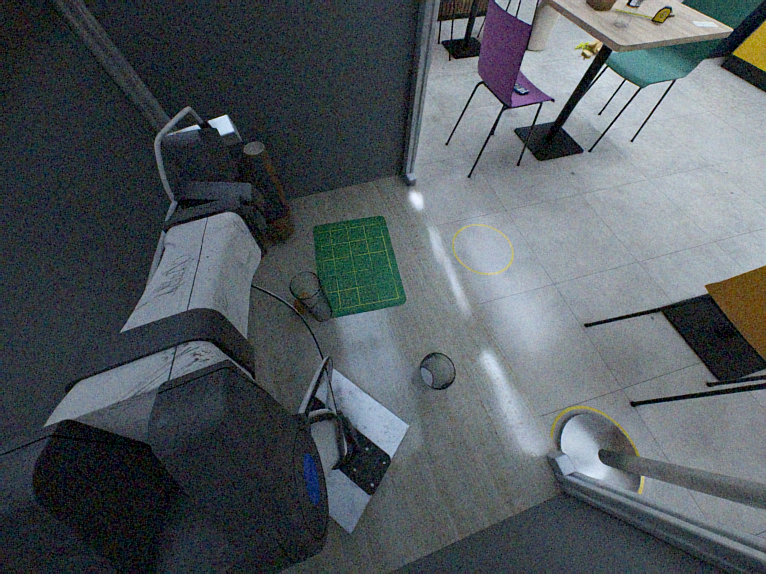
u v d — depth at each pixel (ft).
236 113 1.718
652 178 5.941
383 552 1.353
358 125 2.053
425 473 1.509
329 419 1.084
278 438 0.388
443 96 7.461
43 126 0.904
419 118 2.063
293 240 2.274
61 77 1.033
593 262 4.881
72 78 1.085
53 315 0.771
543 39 8.493
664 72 5.266
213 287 0.503
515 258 4.912
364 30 1.545
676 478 2.452
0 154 0.754
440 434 1.600
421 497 1.458
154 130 1.580
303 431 0.510
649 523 1.010
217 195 0.845
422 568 1.259
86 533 0.280
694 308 4.404
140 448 0.373
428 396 1.700
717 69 8.268
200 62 1.445
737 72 8.062
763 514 3.197
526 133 6.602
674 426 3.633
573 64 8.365
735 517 3.183
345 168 2.376
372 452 1.487
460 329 1.910
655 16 4.093
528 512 1.401
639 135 6.674
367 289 2.047
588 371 3.969
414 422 1.630
